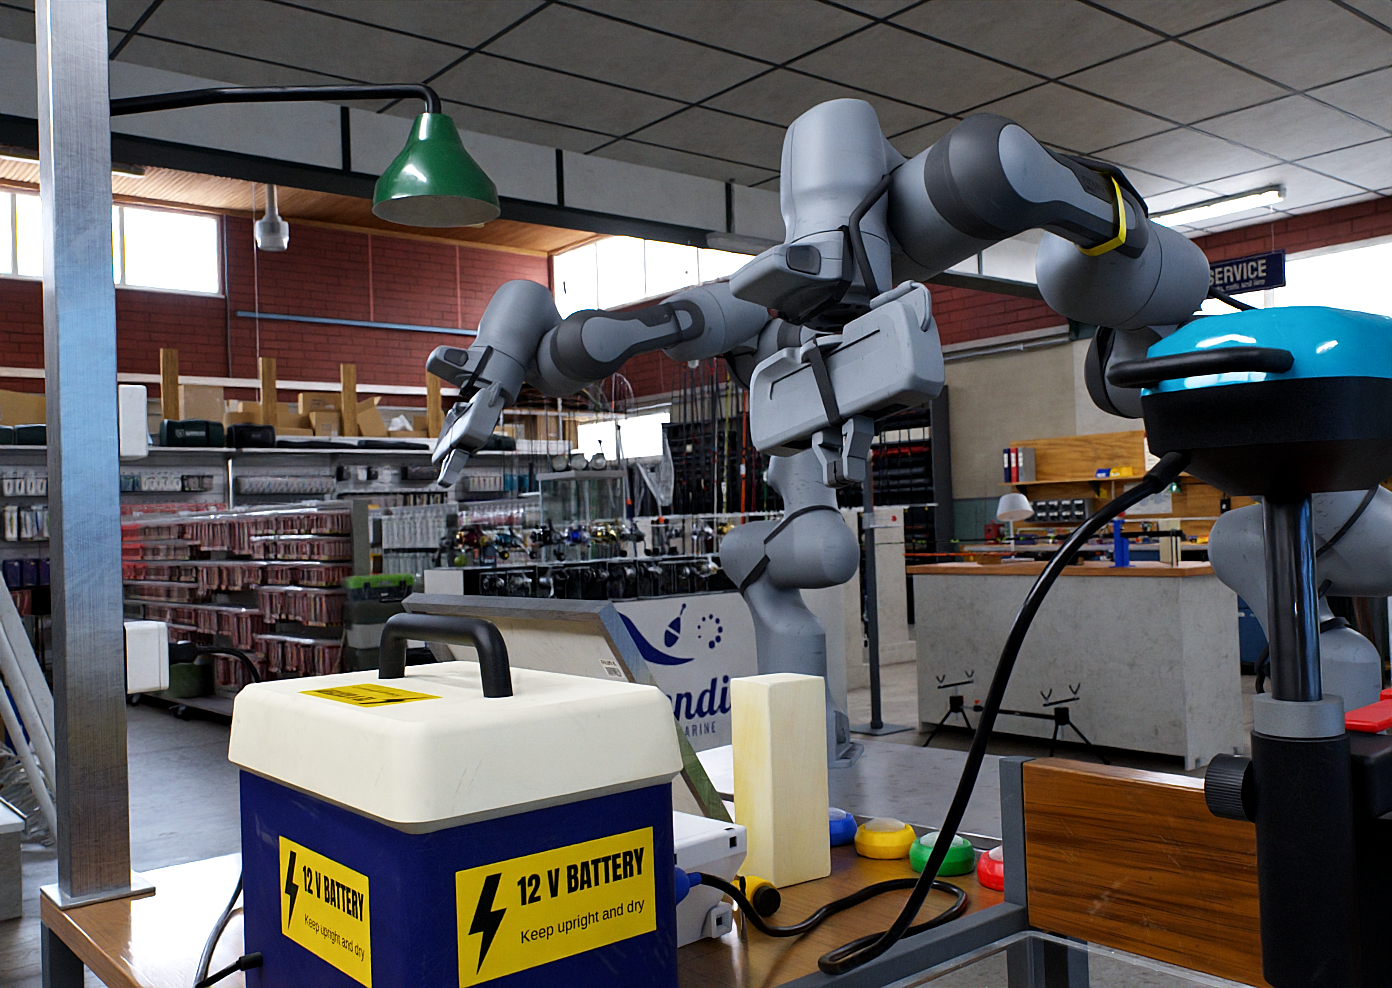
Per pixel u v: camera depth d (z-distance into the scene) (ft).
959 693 20.930
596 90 18.615
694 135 20.946
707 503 44.969
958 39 17.119
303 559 22.034
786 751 4.126
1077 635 19.133
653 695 2.956
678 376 46.232
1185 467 2.416
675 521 31.515
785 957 3.448
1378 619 25.209
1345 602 27.740
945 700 21.165
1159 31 17.076
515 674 3.367
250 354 44.647
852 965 2.829
